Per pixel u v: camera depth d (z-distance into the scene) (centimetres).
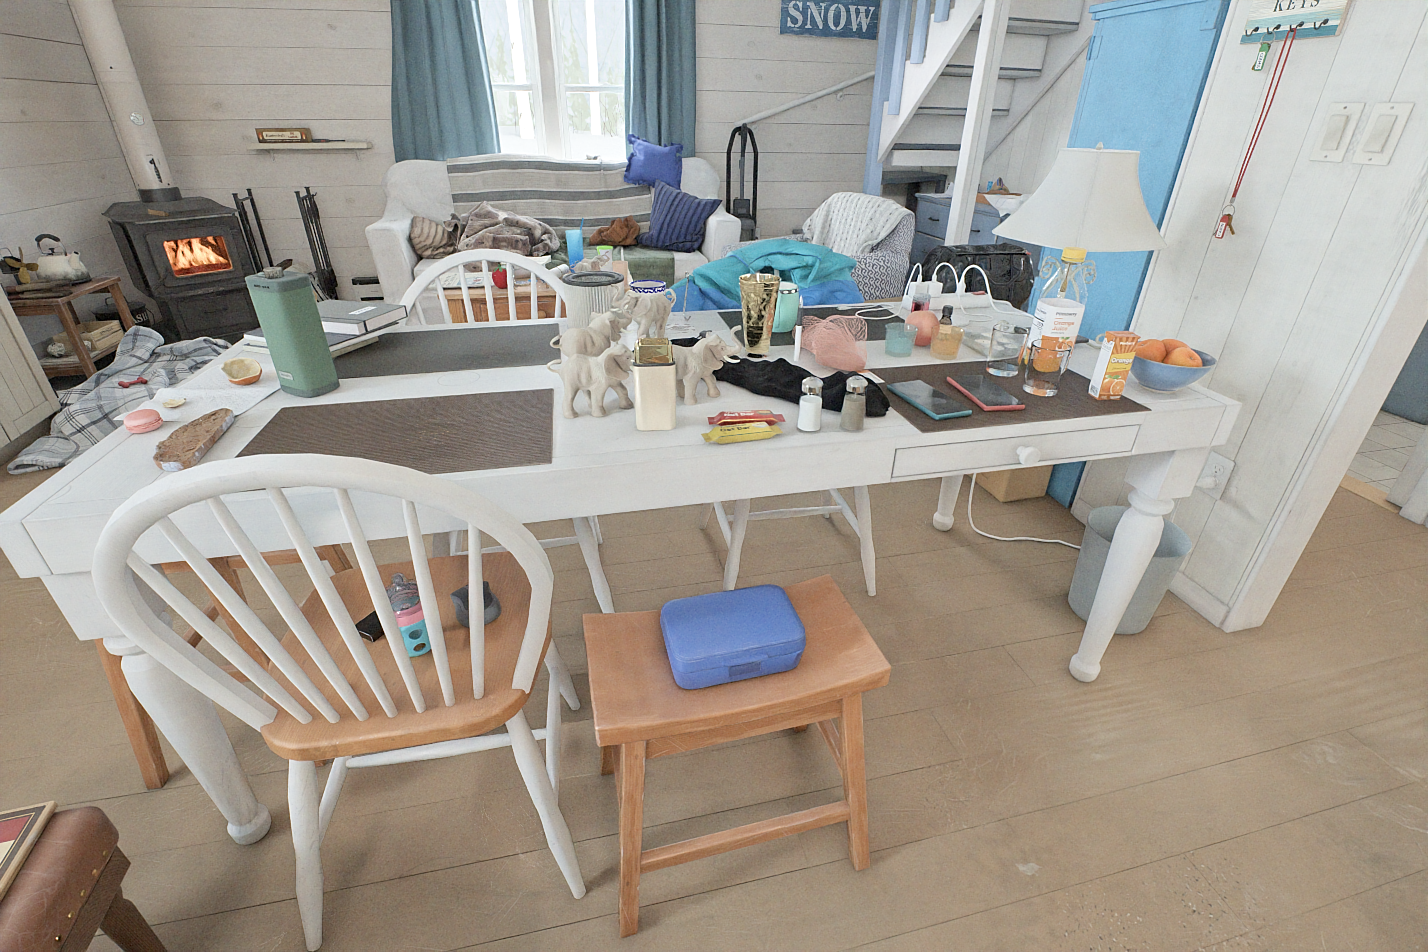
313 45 383.6
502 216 383.9
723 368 121.6
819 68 454.1
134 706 116.6
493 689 92.7
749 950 102.4
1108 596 141.0
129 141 341.5
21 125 311.0
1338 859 115.3
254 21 371.7
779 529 209.9
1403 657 160.9
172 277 348.8
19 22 313.7
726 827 120.7
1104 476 204.9
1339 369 136.9
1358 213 130.4
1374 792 127.3
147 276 342.9
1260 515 157.0
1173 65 167.4
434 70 399.0
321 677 94.0
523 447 95.1
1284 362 148.0
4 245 296.2
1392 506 226.4
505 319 293.3
